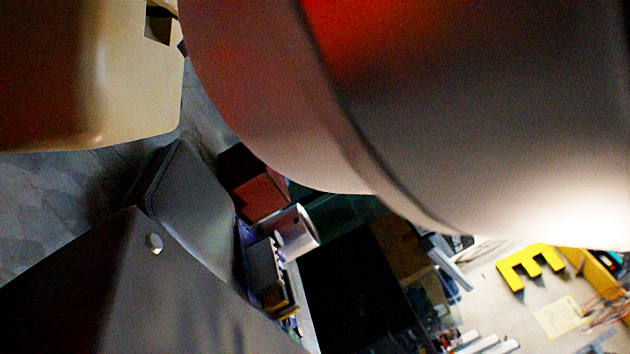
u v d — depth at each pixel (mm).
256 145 73
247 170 328
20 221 115
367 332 1373
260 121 64
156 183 175
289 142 64
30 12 74
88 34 82
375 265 1564
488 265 2625
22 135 82
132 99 105
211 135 389
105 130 93
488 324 2342
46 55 79
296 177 79
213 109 453
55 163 146
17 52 76
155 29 125
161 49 119
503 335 2251
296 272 428
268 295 267
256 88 58
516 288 2349
